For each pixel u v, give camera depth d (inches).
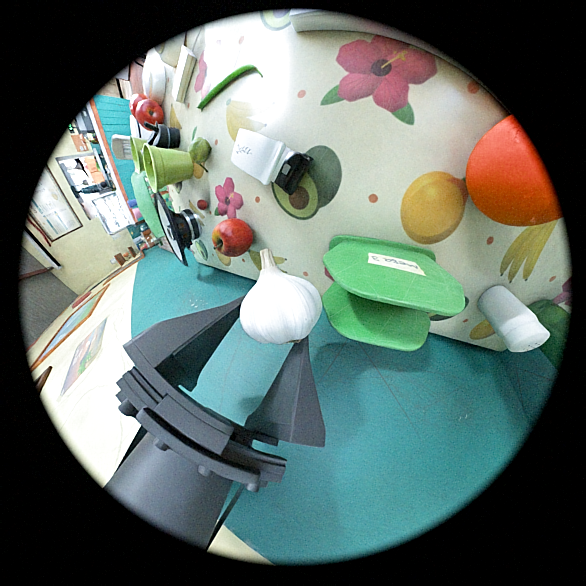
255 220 6.54
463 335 3.61
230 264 11.19
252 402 4.29
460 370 3.10
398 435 2.23
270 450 2.56
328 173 3.48
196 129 2.88
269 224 6.34
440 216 2.27
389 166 2.31
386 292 2.09
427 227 2.82
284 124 2.46
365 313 3.89
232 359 6.03
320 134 2.46
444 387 2.95
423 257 3.08
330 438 2.91
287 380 2.52
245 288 11.14
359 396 4.24
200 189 6.41
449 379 3.12
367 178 2.99
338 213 4.43
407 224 3.24
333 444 2.67
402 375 4.48
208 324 2.07
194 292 10.96
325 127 2.20
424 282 2.08
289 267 7.83
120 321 6.72
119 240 39.85
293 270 7.84
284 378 2.73
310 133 2.53
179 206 9.11
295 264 7.43
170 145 3.27
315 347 6.66
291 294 2.51
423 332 2.68
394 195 2.88
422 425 2.10
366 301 4.33
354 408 3.83
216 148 3.82
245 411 3.90
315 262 6.66
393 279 2.37
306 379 2.25
